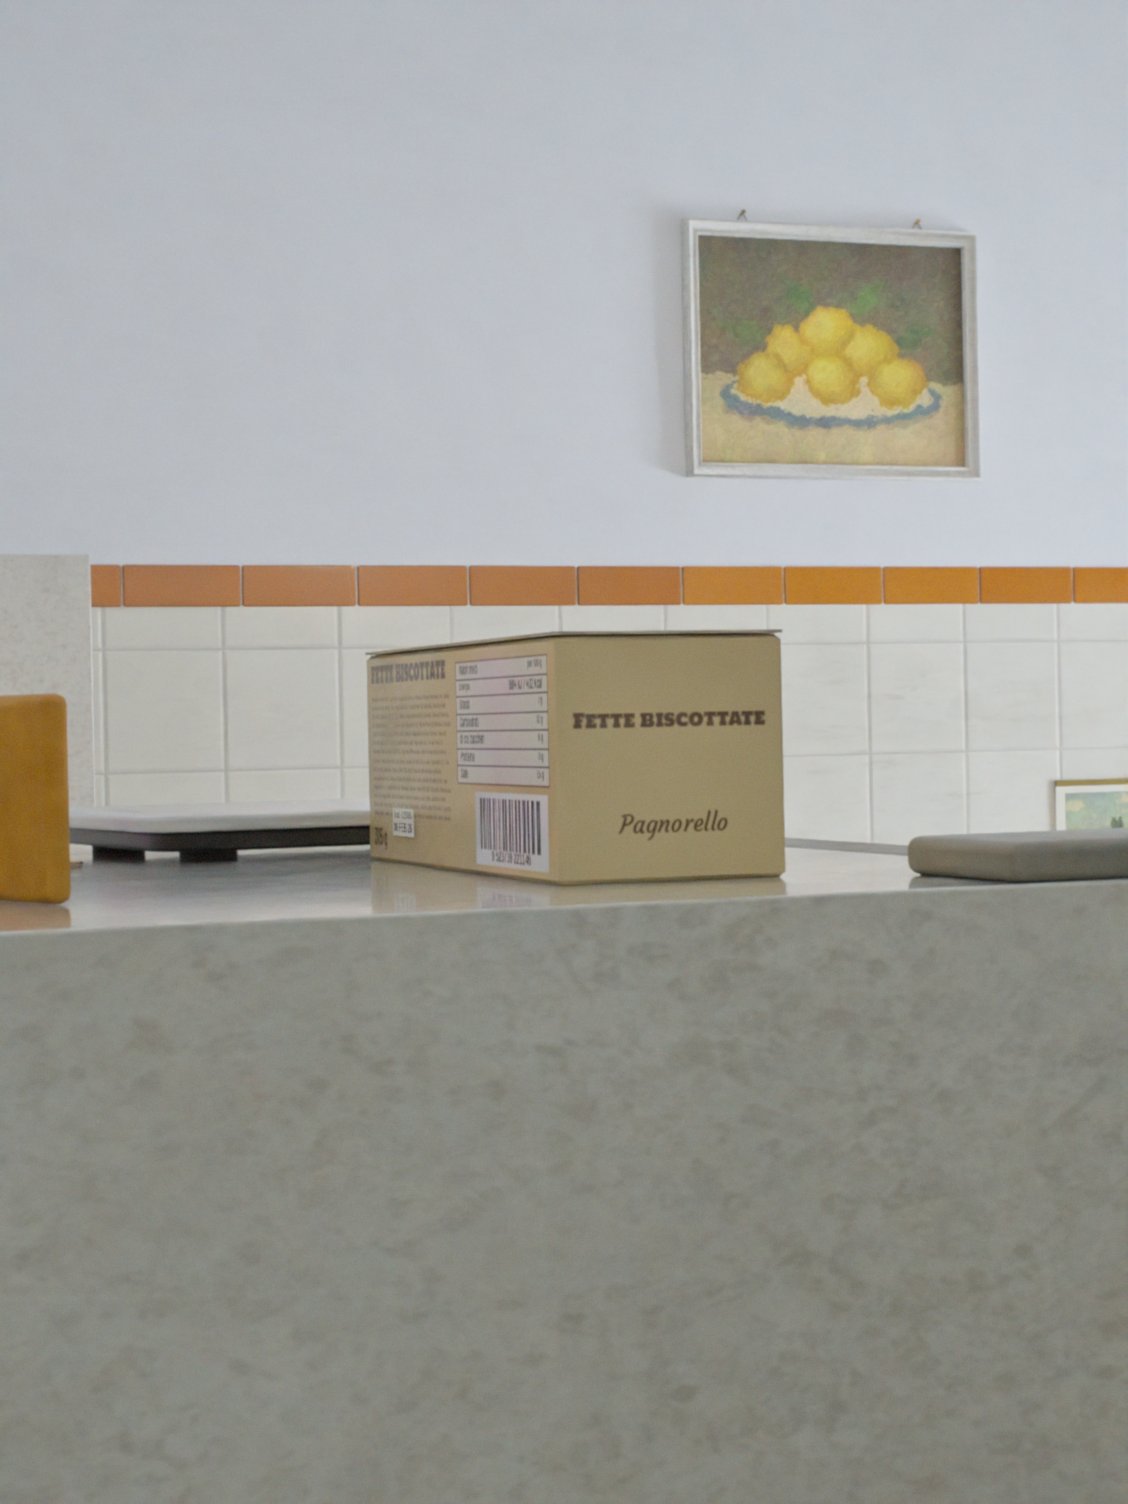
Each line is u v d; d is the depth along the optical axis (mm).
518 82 3700
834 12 3875
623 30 3757
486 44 3684
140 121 3511
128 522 3504
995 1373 818
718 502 3808
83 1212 718
